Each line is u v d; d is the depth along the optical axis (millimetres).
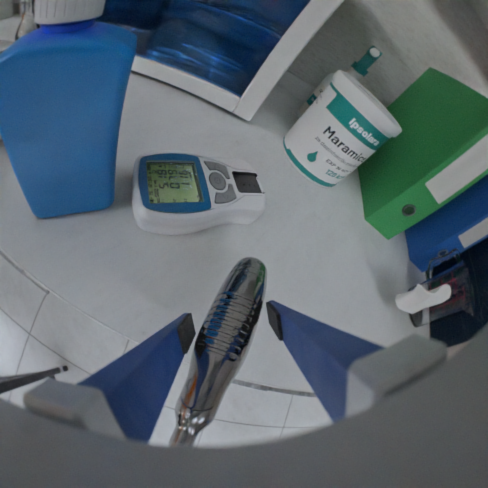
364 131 229
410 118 312
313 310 223
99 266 151
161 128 240
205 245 202
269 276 218
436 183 245
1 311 553
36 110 63
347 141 249
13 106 52
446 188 241
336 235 294
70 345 698
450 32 185
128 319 146
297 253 247
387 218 333
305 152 291
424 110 274
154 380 58
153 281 168
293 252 245
